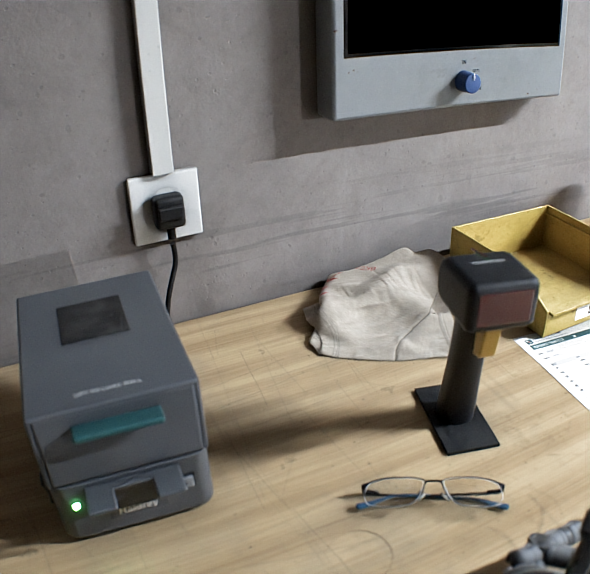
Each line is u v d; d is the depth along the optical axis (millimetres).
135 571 484
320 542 509
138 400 462
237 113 731
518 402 654
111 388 465
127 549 504
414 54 742
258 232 814
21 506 542
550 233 953
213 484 570
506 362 718
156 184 719
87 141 672
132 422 452
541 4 785
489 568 475
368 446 609
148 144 689
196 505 533
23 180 659
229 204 779
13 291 708
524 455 585
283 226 825
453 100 795
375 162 841
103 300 579
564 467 566
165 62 670
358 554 496
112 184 705
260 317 821
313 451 606
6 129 628
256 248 823
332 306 782
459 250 878
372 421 641
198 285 810
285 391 688
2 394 688
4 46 590
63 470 463
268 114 748
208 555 499
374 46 714
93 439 442
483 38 771
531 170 971
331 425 638
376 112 756
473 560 483
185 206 746
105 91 656
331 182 827
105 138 679
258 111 741
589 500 527
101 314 557
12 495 554
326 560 492
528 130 932
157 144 691
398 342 756
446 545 499
